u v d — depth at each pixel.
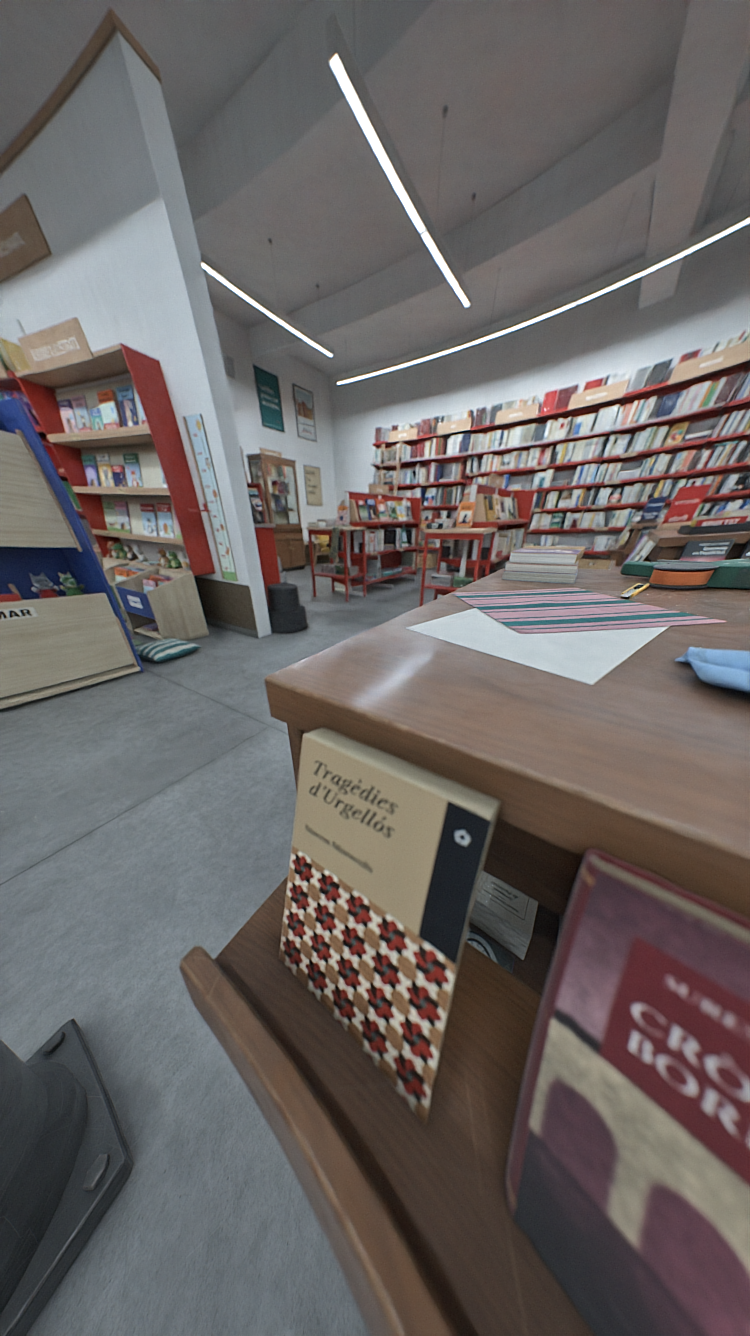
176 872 1.043
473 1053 0.256
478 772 0.194
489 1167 0.224
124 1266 0.589
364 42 2.576
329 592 4.995
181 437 2.597
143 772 1.444
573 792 0.167
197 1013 0.772
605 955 0.162
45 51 3.099
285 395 6.391
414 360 5.191
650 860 0.160
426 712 0.229
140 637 3.050
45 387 3.181
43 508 1.911
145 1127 0.667
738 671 0.249
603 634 0.379
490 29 2.794
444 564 7.221
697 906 0.154
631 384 4.811
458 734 0.206
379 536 4.665
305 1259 0.577
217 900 0.966
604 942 0.161
